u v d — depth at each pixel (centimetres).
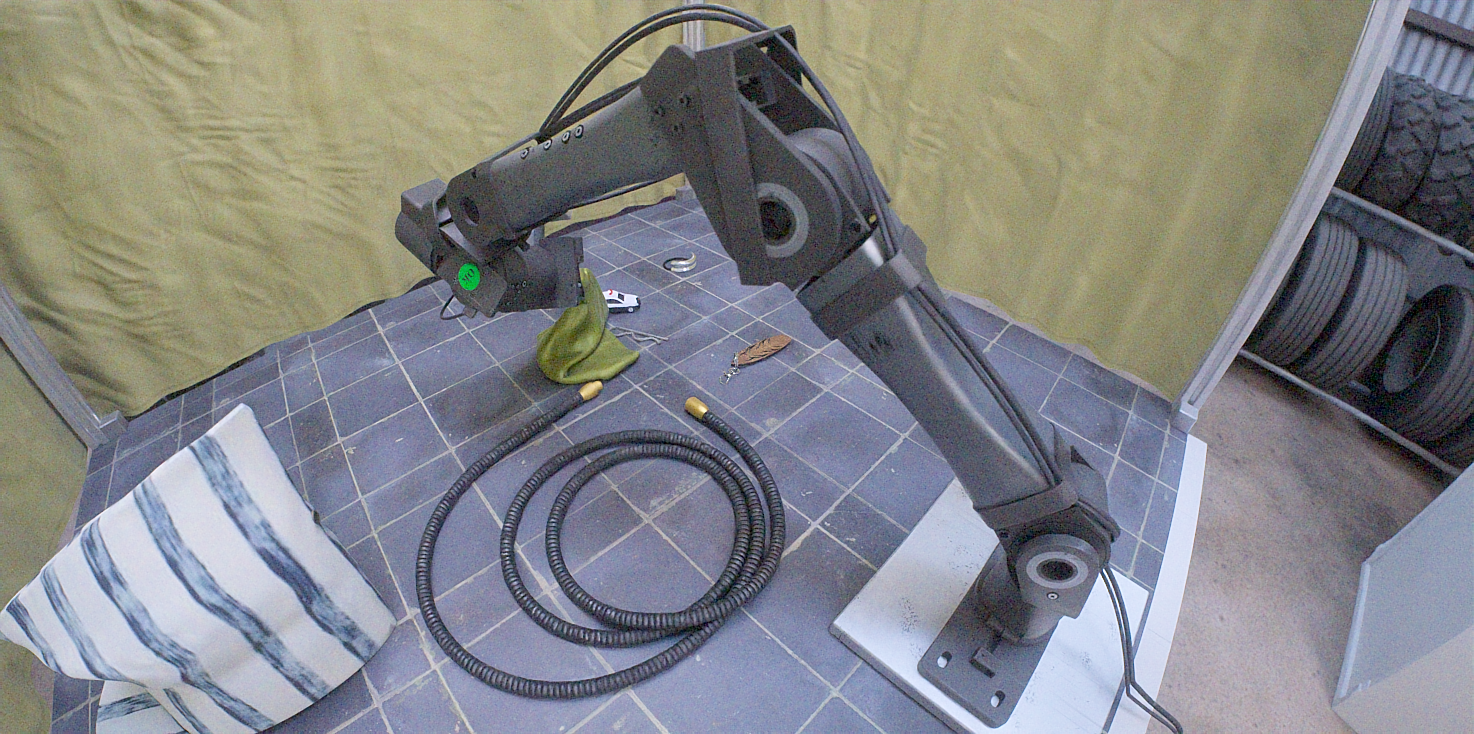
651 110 22.6
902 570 39.2
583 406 56.6
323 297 67.5
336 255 67.5
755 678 34.0
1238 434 163.1
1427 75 114.9
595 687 32.0
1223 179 44.4
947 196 73.6
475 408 55.9
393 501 45.0
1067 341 68.6
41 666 76.1
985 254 73.8
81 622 17.7
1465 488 76.3
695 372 61.8
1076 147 55.6
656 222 99.1
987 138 64.1
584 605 36.8
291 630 26.3
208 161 48.8
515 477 48.2
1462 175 89.4
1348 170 124.9
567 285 50.1
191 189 48.9
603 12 78.8
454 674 32.8
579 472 47.5
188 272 52.5
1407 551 89.9
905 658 33.3
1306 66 33.0
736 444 51.3
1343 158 31.5
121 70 36.4
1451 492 81.5
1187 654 99.2
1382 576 95.8
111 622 18.4
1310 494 135.9
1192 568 118.9
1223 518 131.8
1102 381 61.8
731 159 21.8
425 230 39.3
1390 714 64.7
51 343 41.4
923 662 32.1
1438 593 66.9
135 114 39.8
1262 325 174.2
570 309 61.4
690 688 33.3
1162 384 59.8
